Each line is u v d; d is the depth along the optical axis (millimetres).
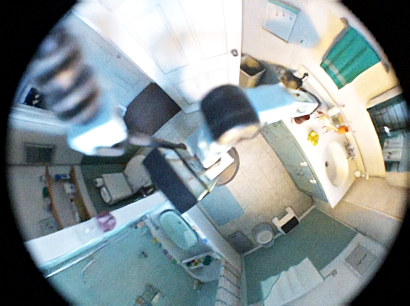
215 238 1367
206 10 334
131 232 1110
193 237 1467
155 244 1274
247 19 604
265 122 250
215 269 1344
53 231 250
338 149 671
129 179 1400
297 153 894
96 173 1156
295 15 267
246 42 931
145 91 1939
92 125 171
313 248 740
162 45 537
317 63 480
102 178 1098
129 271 683
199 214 1515
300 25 319
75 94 88
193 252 1551
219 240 1404
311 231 976
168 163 462
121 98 1762
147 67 686
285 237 1254
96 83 122
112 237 839
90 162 1096
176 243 1385
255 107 216
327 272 359
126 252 845
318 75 556
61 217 432
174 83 1010
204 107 227
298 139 727
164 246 1316
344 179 619
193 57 733
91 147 203
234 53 703
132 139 365
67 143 628
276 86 229
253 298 608
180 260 1307
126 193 1304
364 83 208
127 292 453
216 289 980
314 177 806
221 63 864
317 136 658
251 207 1556
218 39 589
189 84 1086
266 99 220
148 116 1890
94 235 307
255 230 1464
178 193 445
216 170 836
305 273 509
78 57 57
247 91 222
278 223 1331
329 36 214
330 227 767
